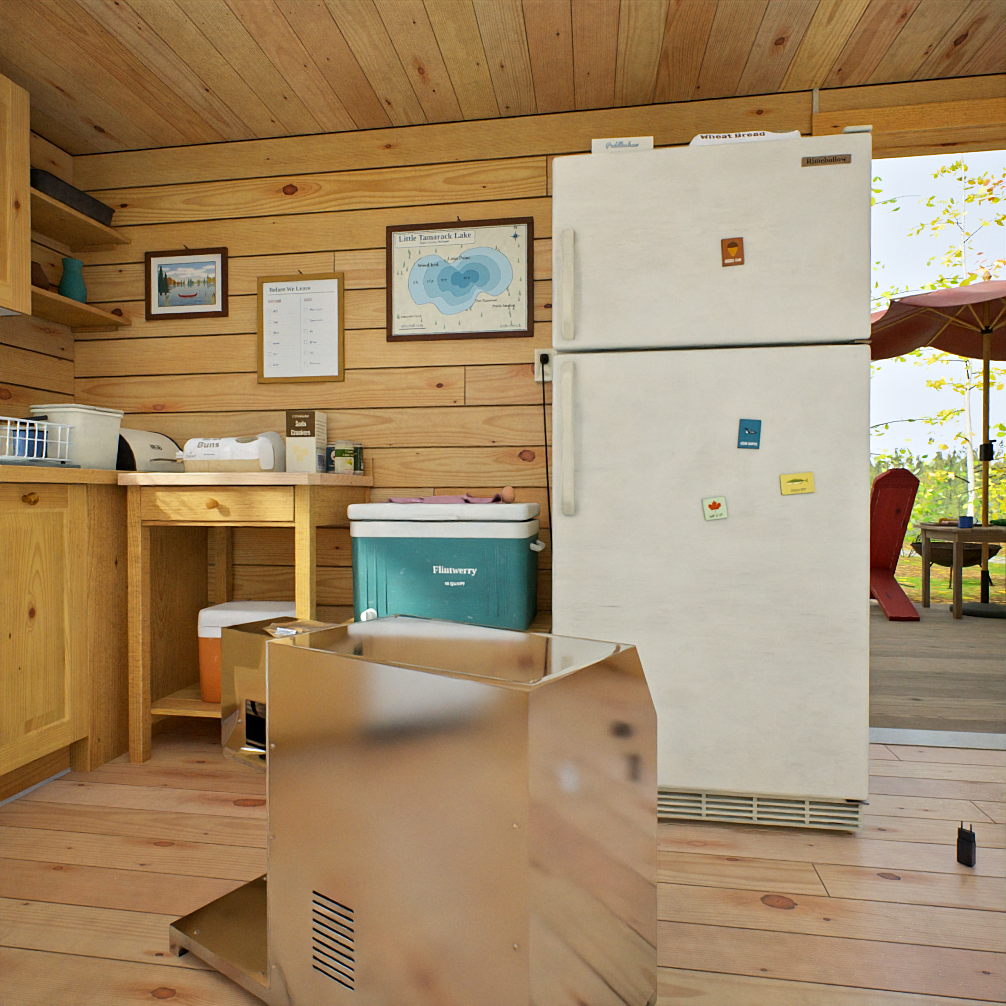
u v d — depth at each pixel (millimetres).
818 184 1636
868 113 2268
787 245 1648
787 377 1652
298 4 1908
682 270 1687
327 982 1014
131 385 2725
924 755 2202
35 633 1883
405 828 921
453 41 2065
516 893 820
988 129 2235
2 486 1780
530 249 2450
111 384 2738
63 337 2711
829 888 1460
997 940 1290
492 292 2483
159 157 2694
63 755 2060
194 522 2105
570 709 891
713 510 1677
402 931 926
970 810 1819
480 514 2051
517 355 2480
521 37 2047
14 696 1817
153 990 1162
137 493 2128
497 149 2482
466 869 863
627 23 1987
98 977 1194
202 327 2673
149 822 1757
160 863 1562
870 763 2137
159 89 2308
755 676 1671
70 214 2426
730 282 1670
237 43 2073
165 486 2112
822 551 1644
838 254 1630
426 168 2525
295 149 2604
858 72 2219
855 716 1636
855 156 1622
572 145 2440
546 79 2255
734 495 1674
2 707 1782
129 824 1747
